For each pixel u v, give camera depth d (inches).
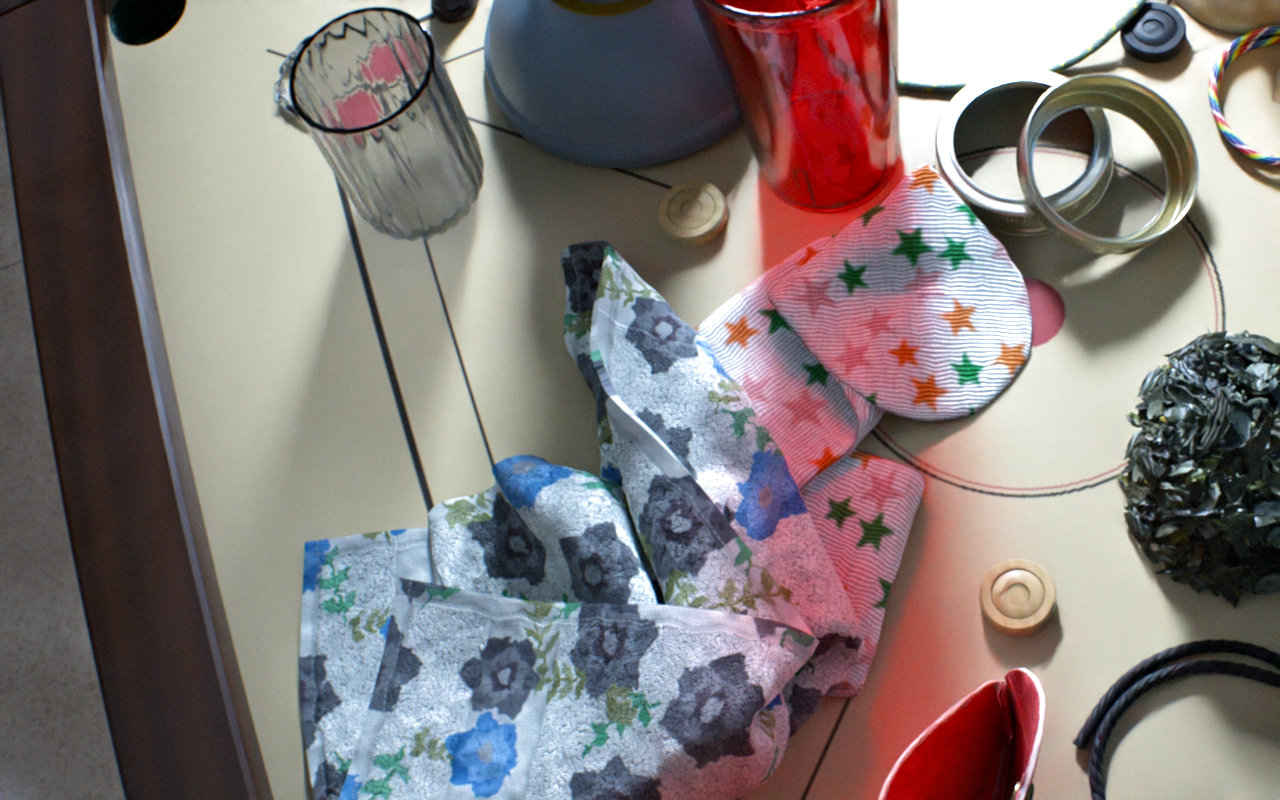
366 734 29.38
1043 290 32.90
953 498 31.39
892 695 30.06
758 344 32.57
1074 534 31.05
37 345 32.50
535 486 30.32
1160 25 34.74
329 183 34.48
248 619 30.97
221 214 34.33
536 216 33.95
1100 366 32.26
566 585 30.41
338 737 29.73
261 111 35.26
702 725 27.79
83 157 34.12
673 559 29.42
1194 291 32.78
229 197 34.48
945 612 30.59
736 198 33.91
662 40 32.83
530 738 29.22
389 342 33.03
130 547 30.74
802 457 31.49
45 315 32.72
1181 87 34.51
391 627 30.08
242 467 32.14
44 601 54.90
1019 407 32.01
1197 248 33.12
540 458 31.03
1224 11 34.74
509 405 32.42
